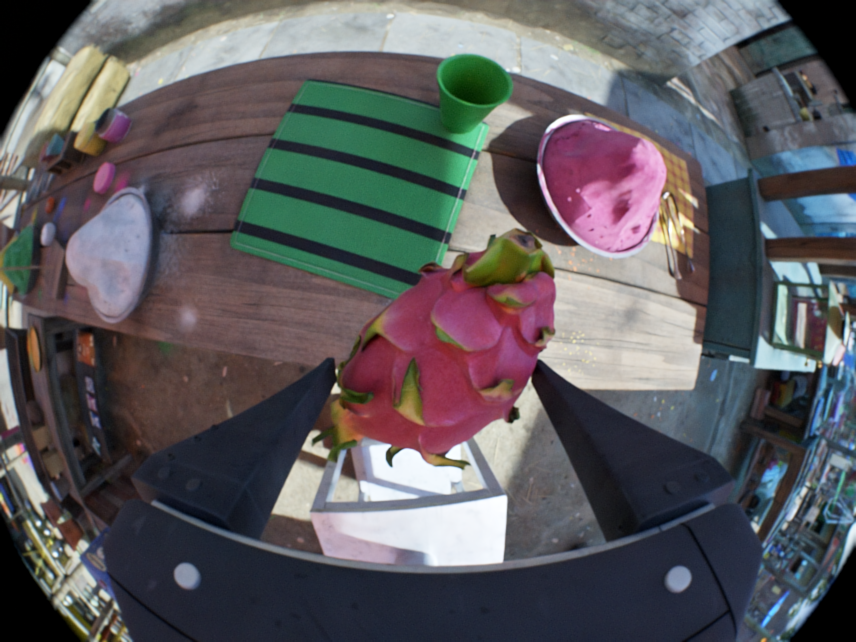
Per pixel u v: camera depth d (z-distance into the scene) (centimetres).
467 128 35.0
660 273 43.7
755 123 109.6
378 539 53.7
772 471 157.0
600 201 31.9
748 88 97.2
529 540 134.9
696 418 141.6
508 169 39.3
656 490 5.4
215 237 35.7
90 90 44.4
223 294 36.7
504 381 10.7
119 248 25.2
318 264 37.6
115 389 101.7
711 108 123.9
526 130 38.9
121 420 103.5
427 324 11.4
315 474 118.4
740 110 121.2
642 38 84.0
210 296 36.5
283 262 37.0
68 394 82.9
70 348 84.7
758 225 34.1
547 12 92.1
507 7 95.5
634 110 116.7
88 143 22.5
